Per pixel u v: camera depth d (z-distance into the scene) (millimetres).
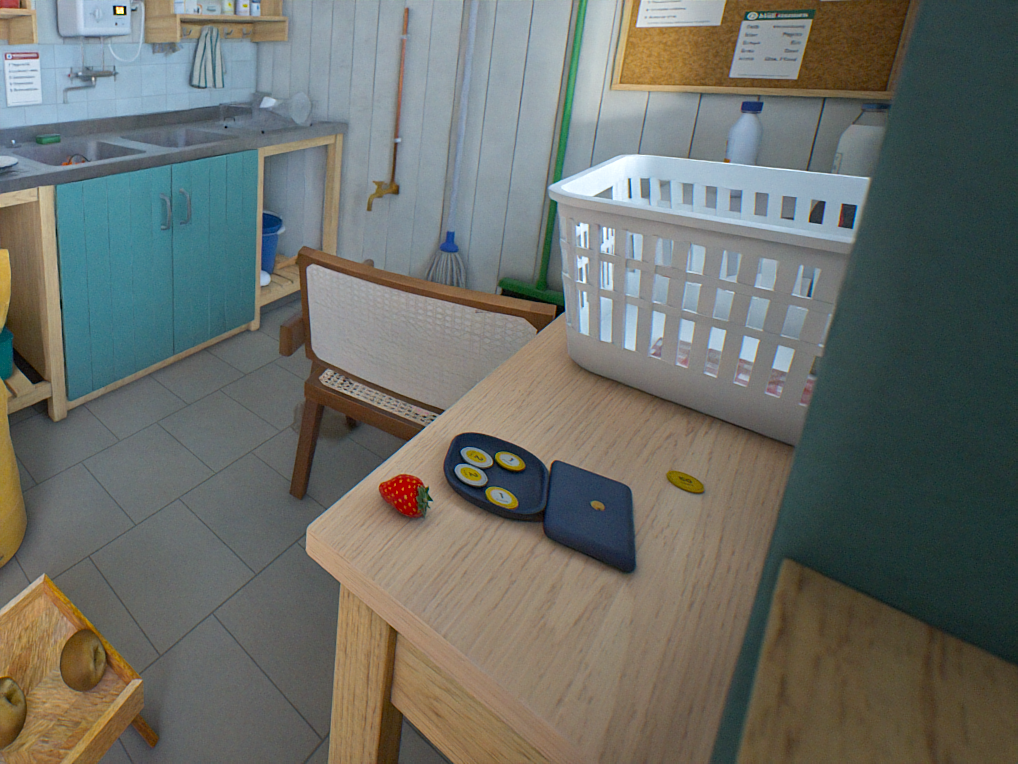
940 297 166
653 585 394
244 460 1710
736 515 451
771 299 504
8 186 1634
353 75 2580
